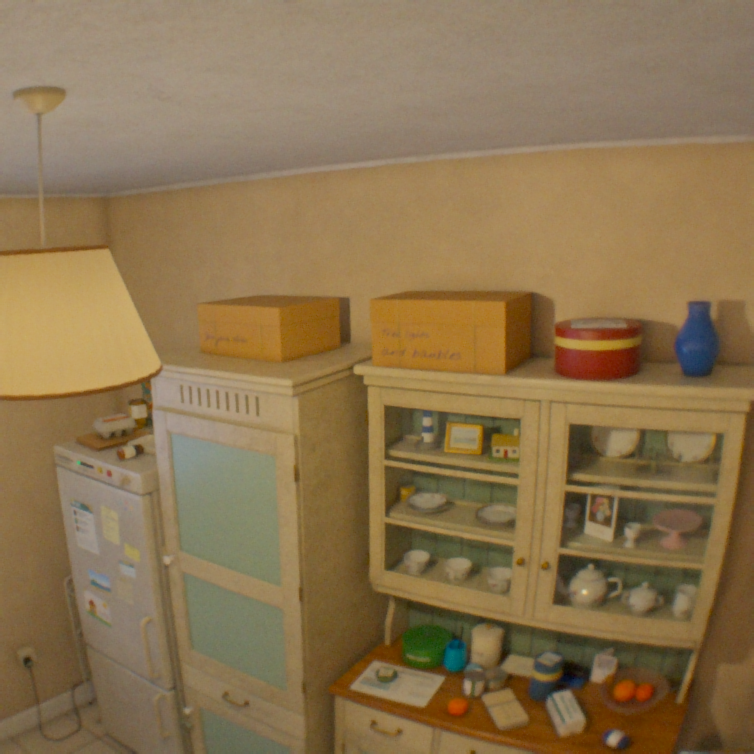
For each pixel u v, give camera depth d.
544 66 0.944
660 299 1.763
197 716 2.337
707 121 1.379
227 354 2.292
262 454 2.004
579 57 0.877
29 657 2.786
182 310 3.000
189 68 0.926
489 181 2.083
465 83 1.081
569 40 0.792
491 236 2.095
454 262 2.184
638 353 1.647
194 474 2.200
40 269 0.903
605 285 1.870
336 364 2.057
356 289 2.431
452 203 2.171
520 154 2.008
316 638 2.015
